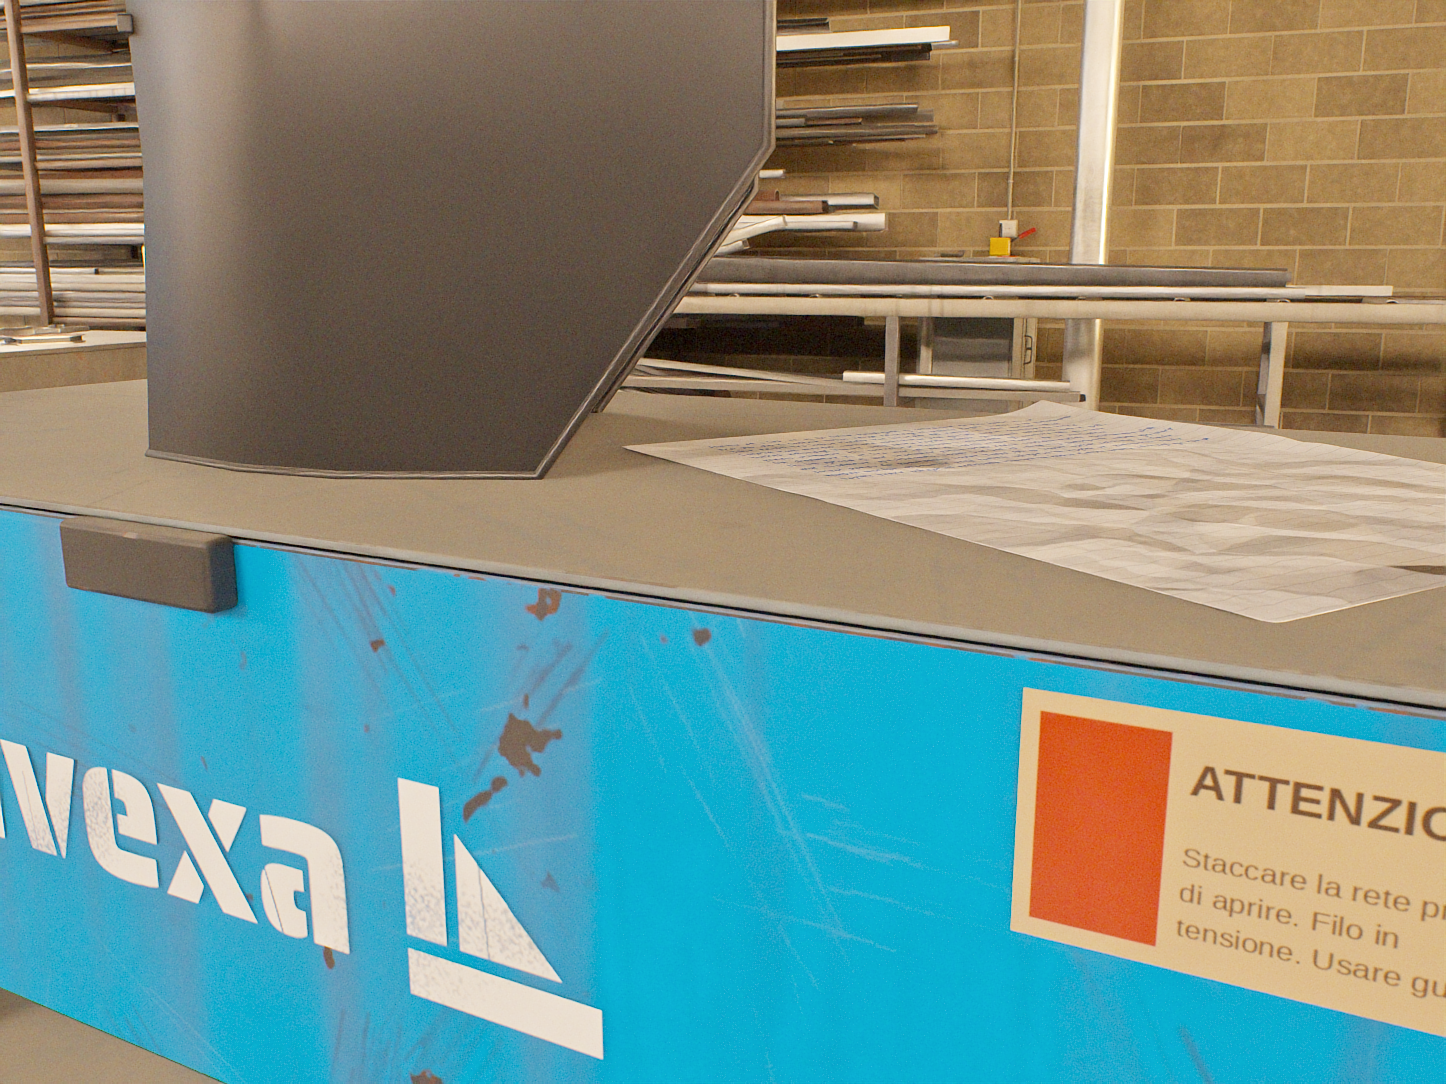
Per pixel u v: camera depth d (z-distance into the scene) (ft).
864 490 1.252
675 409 1.966
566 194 1.216
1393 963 0.711
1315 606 0.835
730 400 2.094
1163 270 15.661
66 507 1.199
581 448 1.555
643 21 1.174
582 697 0.952
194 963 1.244
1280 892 0.733
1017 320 19.789
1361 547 1.008
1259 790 0.727
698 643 0.893
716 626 0.884
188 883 1.219
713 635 0.886
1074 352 18.517
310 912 1.147
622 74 1.184
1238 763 0.730
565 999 1.015
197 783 1.188
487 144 1.199
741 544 1.026
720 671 0.889
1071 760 0.777
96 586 1.147
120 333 10.010
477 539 1.044
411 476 1.330
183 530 1.111
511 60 1.182
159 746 1.204
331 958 1.146
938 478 1.324
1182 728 0.741
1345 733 0.703
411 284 1.253
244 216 1.265
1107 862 0.779
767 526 1.096
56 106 25.621
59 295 25.736
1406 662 0.724
